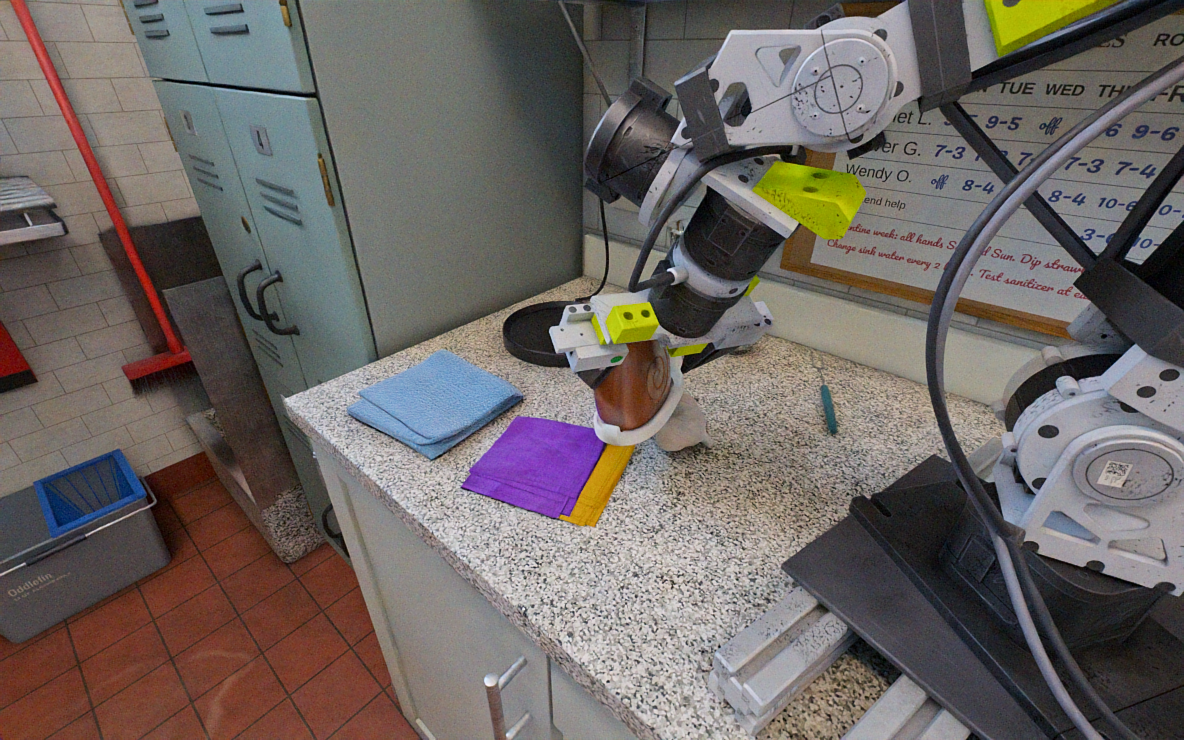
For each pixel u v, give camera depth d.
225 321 1.152
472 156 0.764
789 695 0.340
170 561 1.518
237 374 1.209
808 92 0.251
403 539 0.621
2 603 1.238
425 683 0.852
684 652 0.380
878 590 0.372
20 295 1.314
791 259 0.745
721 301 0.354
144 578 1.468
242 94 0.683
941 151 0.585
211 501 1.721
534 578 0.433
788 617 0.360
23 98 1.207
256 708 1.179
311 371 0.952
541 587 0.425
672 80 0.776
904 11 0.230
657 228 0.305
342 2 0.572
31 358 1.370
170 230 1.485
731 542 0.466
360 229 0.675
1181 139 0.468
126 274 1.445
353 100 0.615
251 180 0.781
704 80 0.270
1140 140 0.484
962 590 0.361
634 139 0.315
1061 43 0.260
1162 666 0.317
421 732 1.012
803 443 0.585
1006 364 0.620
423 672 0.830
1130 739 0.261
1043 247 0.559
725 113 0.325
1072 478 0.279
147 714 1.167
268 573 1.484
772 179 0.299
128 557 1.413
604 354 0.394
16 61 1.181
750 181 0.302
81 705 1.183
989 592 0.342
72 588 1.340
